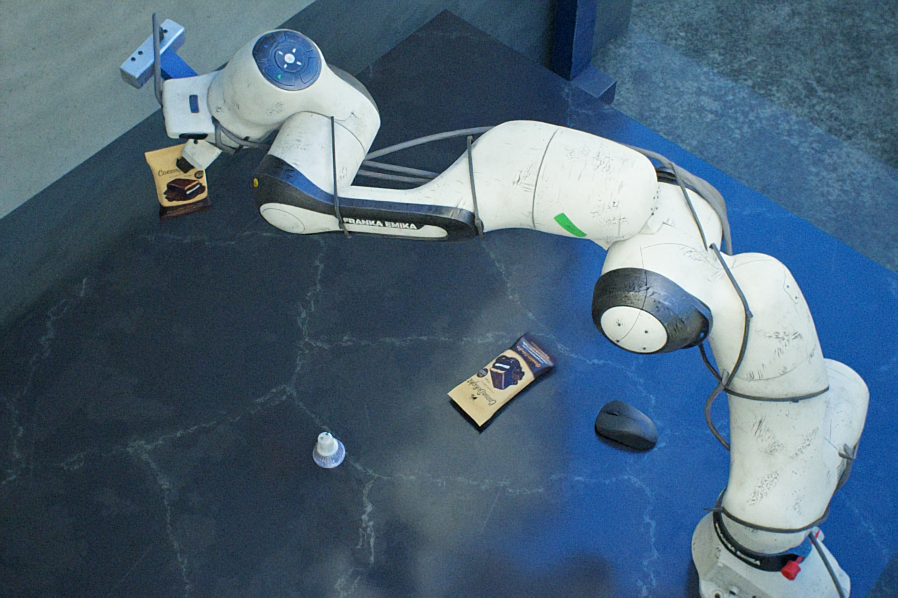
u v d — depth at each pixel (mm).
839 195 3006
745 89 3264
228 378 1716
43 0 1690
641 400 1670
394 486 1596
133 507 1589
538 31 3007
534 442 1633
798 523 1161
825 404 1147
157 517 1578
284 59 1072
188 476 1616
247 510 1581
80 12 1758
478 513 1567
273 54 1069
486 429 1648
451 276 1822
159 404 1691
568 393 1681
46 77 1779
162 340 1762
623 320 1035
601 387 1686
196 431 1661
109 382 1718
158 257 1865
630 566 1514
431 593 1499
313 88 1084
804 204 2991
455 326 1762
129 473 1622
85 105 1878
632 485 1586
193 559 1538
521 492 1585
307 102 1101
